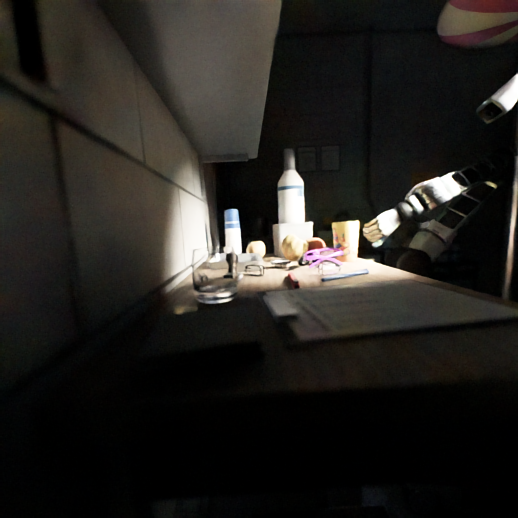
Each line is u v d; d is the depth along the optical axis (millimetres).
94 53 316
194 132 778
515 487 796
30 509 194
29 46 217
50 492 213
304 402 202
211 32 385
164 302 467
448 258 2509
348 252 799
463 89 2416
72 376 238
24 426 193
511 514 811
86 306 274
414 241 1054
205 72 482
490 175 809
